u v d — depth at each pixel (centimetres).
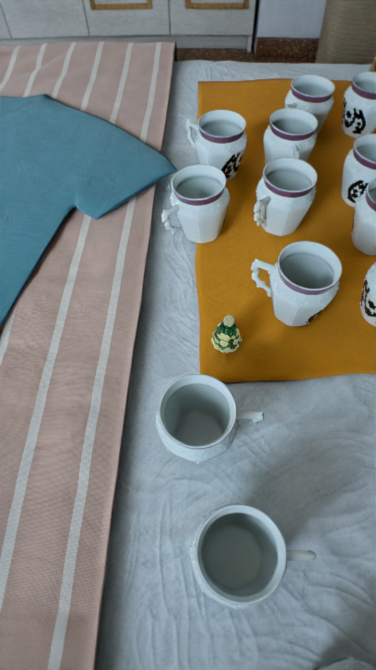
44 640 34.5
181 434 45.5
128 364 48.8
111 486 41.6
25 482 41.7
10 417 45.1
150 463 44.4
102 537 39.2
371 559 39.2
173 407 44.0
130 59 85.7
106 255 57.0
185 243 61.1
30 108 75.6
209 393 43.4
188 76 86.3
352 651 35.3
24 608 36.1
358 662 29.8
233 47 197.9
